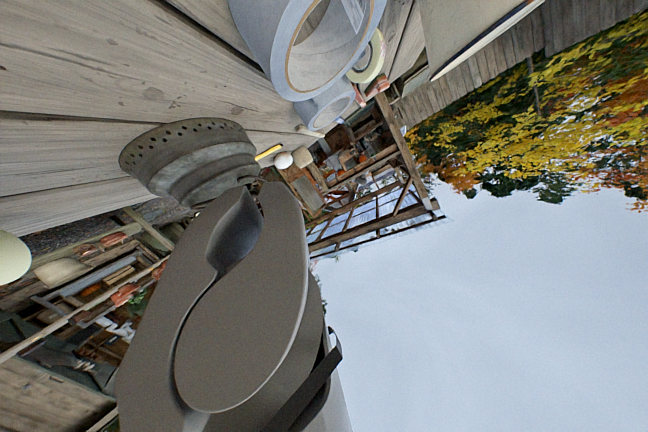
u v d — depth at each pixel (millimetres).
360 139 2135
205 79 114
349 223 3241
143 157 128
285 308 53
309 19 120
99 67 74
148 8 67
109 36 67
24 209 116
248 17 77
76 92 77
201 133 144
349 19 114
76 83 74
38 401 1517
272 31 73
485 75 2884
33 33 55
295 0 65
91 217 1336
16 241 104
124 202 191
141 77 89
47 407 1538
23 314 2311
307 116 223
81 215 163
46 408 1533
